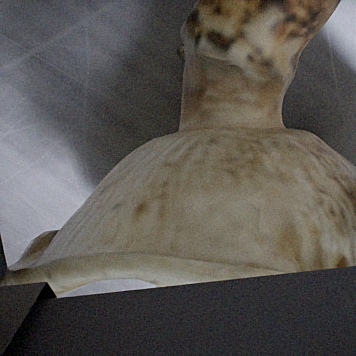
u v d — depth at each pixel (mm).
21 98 141
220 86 115
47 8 131
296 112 138
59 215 154
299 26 113
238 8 112
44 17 132
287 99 137
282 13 111
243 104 115
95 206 108
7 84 139
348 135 140
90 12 131
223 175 102
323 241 102
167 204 99
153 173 105
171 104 139
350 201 109
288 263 97
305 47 131
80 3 130
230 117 115
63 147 145
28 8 131
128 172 110
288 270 95
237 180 102
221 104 115
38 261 108
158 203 100
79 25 132
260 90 116
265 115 117
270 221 99
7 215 154
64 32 133
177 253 93
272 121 117
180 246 94
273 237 99
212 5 114
